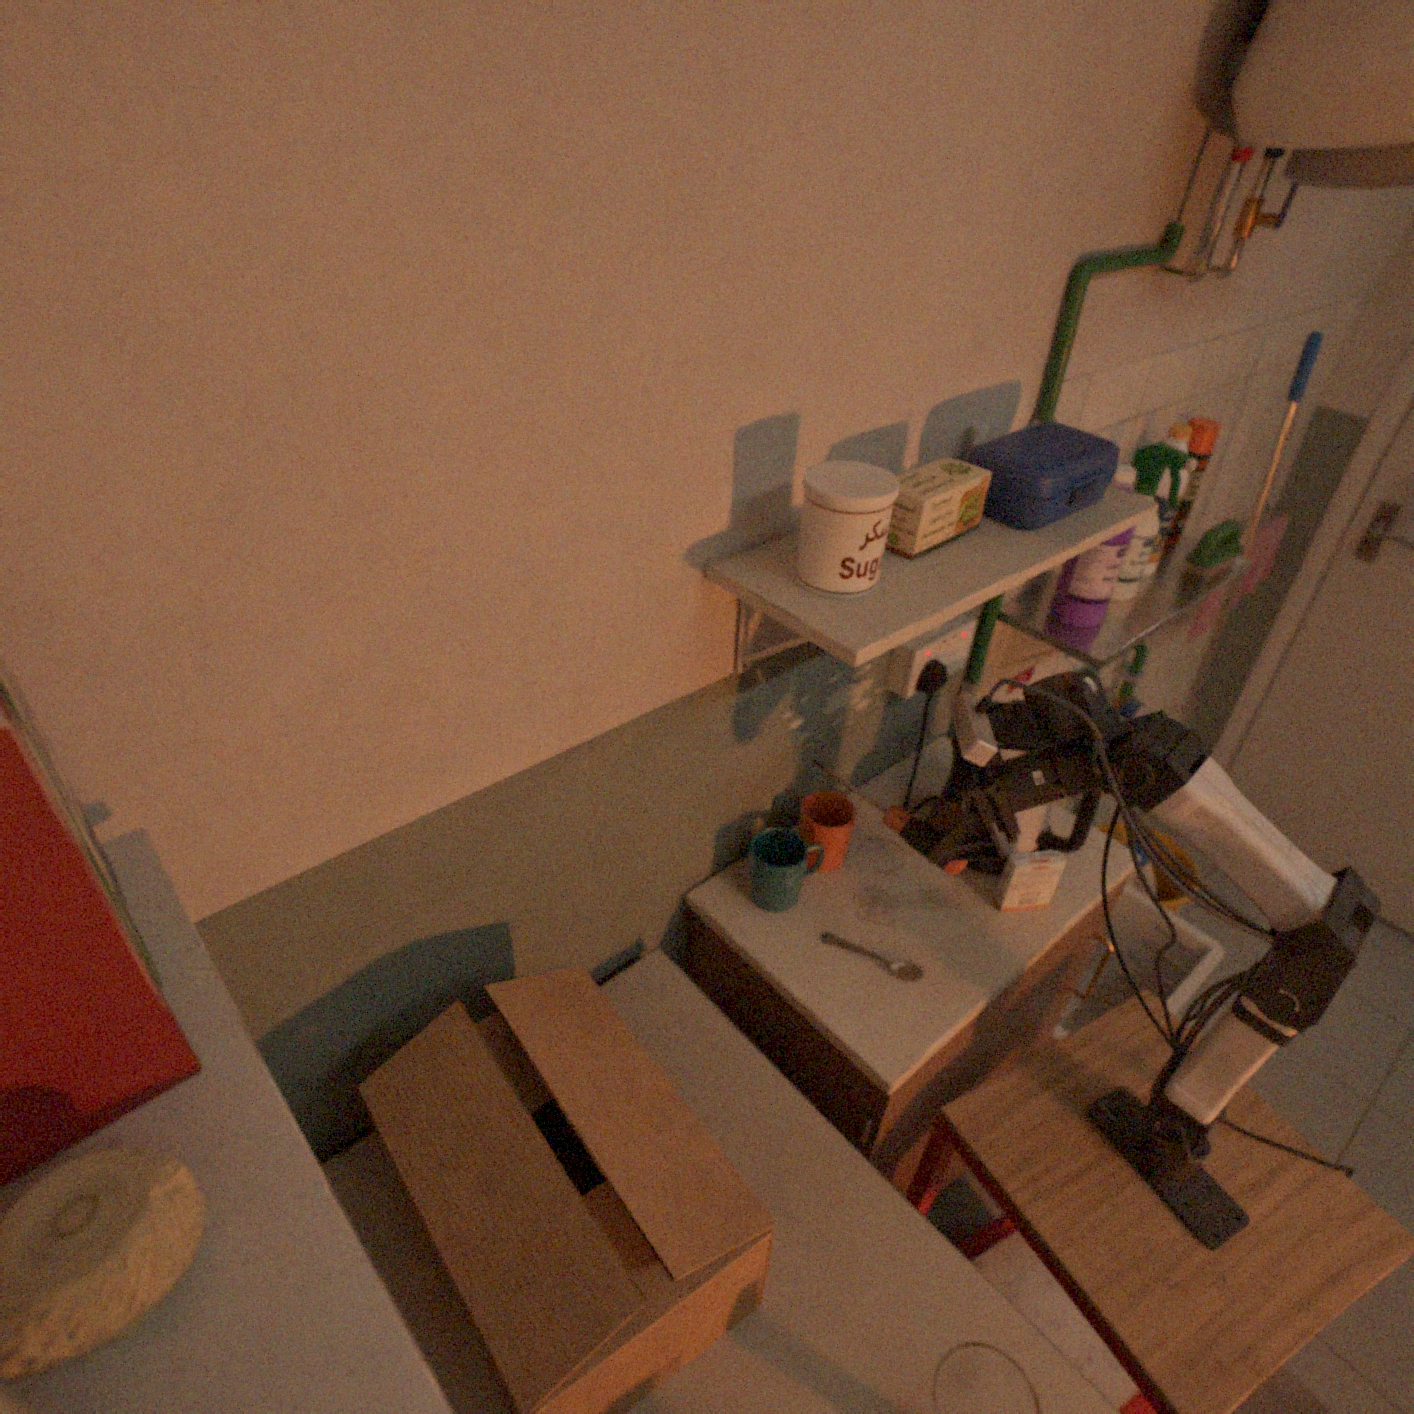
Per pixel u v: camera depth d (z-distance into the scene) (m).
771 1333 0.874
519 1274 0.718
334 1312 0.403
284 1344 0.393
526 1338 0.688
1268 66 1.032
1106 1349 1.400
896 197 0.881
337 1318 0.401
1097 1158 1.082
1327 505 2.183
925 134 0.864
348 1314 0.403
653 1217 0.737
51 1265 0.368
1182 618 2.201
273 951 0.832
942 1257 0.938
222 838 0.739
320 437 0.632
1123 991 2.208
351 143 0.550
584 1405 0.725
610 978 1.256
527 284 0.677
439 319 0.646
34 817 0.364
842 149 0.807
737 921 1.232
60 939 0.397
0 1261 0.370
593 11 0.605
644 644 0.962
